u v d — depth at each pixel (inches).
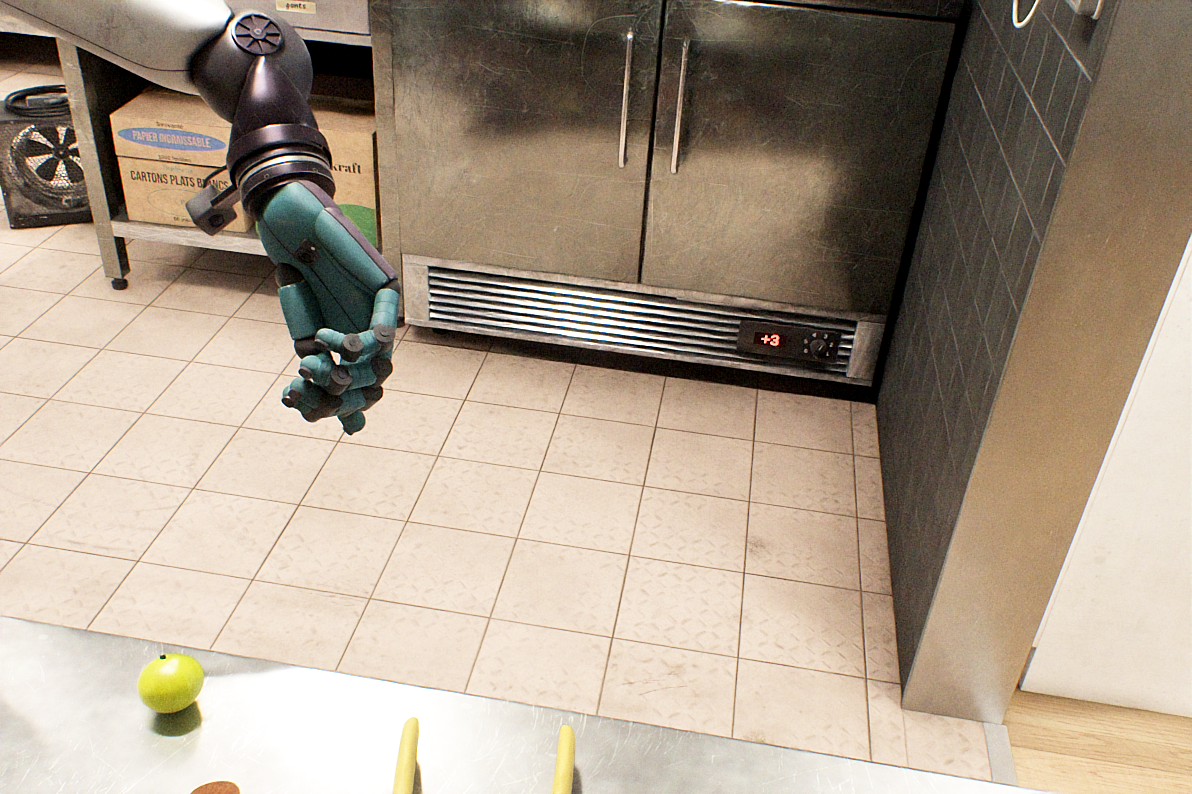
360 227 101.17
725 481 88.35
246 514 81.53
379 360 26.57
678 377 101.02
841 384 100.77
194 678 21.79
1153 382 58.46
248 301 107.83
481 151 90.36
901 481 81.12
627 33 83.38
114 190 103.66
